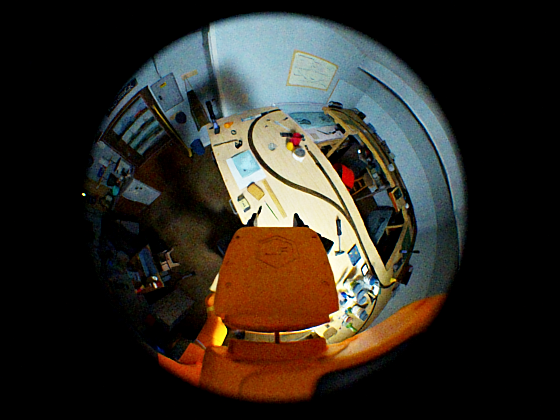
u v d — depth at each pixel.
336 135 1.240
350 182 1.253
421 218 0.899
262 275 0.064
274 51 0.286
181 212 1.545
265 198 0.714
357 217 0.783
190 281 1.291
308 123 1.164
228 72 0.394
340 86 0.805
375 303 0.599
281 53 0.316
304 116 1.202
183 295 1.125
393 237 1.319
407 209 1.004
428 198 0.662
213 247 1.516
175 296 0.962
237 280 0.059
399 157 1.087
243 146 0.788
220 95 0.589
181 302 0.946
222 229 1.603
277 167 0.778
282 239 0.102
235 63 0.328
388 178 1.123
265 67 0.459
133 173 0.701
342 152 2.044
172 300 0.836
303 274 0.064
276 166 0.779
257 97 0.805
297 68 0.518
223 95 0.606
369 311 0.574
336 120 1.232
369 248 0.737
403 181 1.185
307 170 0.808
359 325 0.521
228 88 0.560
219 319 0.273
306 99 1.034
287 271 0.067
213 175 1.777
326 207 0.758
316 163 0.835
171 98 0.528
